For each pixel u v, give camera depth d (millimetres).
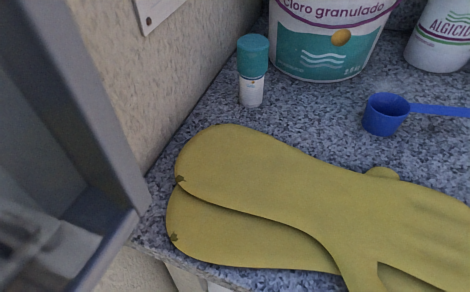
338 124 394
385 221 276
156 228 301
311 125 394
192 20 359
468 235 267
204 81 441
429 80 451
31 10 84
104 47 238
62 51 96
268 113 411
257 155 332
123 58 262
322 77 441
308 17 380
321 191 299
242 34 547
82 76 106
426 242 263
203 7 376
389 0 372
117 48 252
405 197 293
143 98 306
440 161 350
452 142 369
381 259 256
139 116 308
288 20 401
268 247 273
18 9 84
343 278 248
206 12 388
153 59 304
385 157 356
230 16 469
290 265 265
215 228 287
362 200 291
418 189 299
